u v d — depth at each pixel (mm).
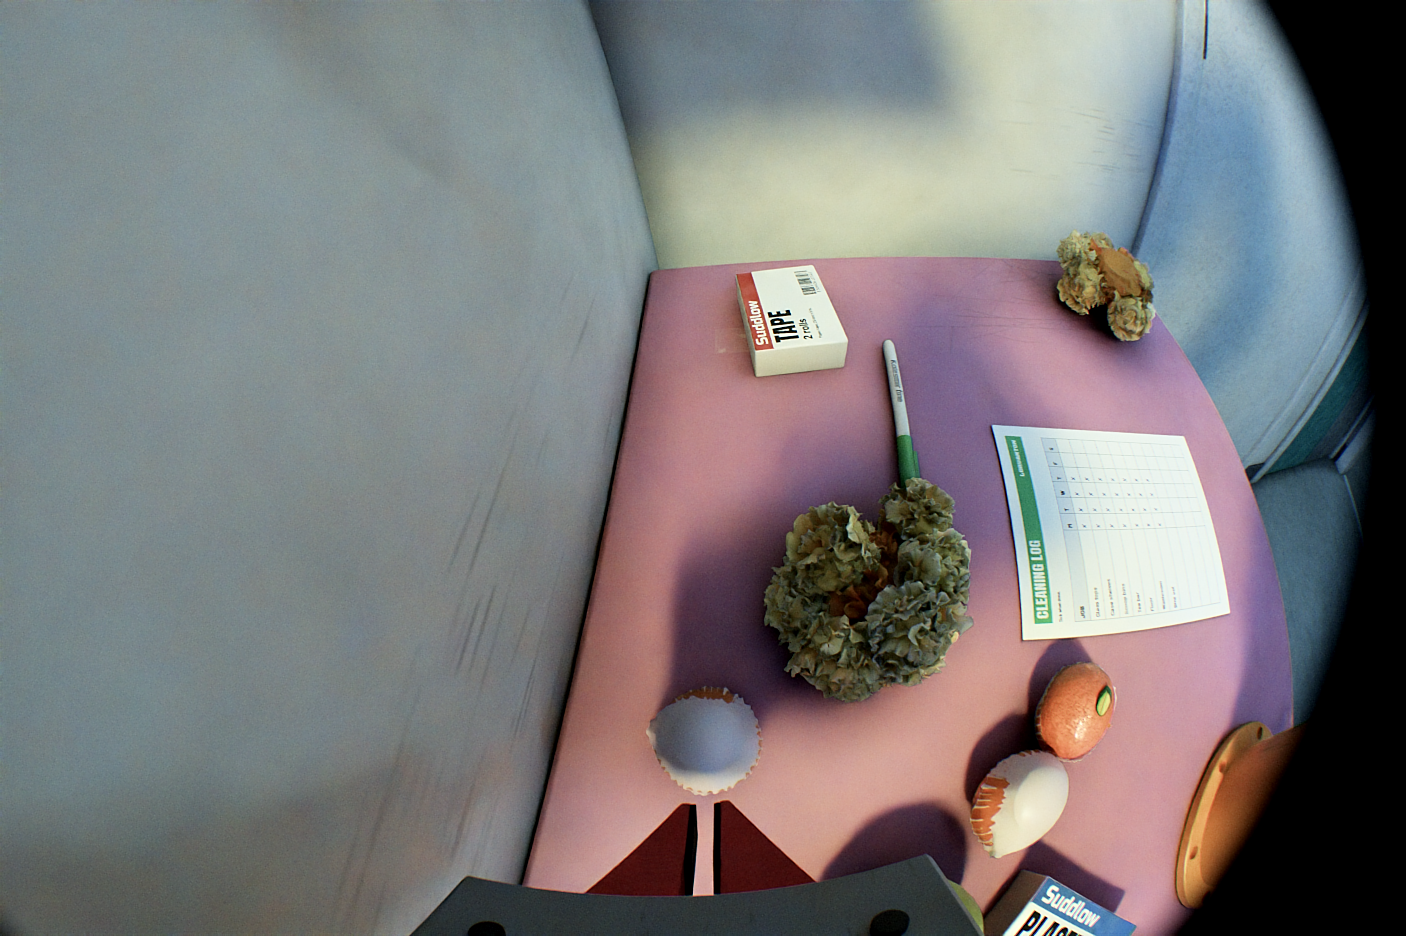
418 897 97
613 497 303
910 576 172
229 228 74
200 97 61
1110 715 85
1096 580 148
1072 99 218
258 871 54
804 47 302
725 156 407
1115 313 210
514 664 179
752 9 289
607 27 331
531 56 208
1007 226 354
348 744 92
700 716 164
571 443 250
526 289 203
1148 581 125
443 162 143
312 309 96
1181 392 169
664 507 286
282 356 89
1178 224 220
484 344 170
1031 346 262
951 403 262
